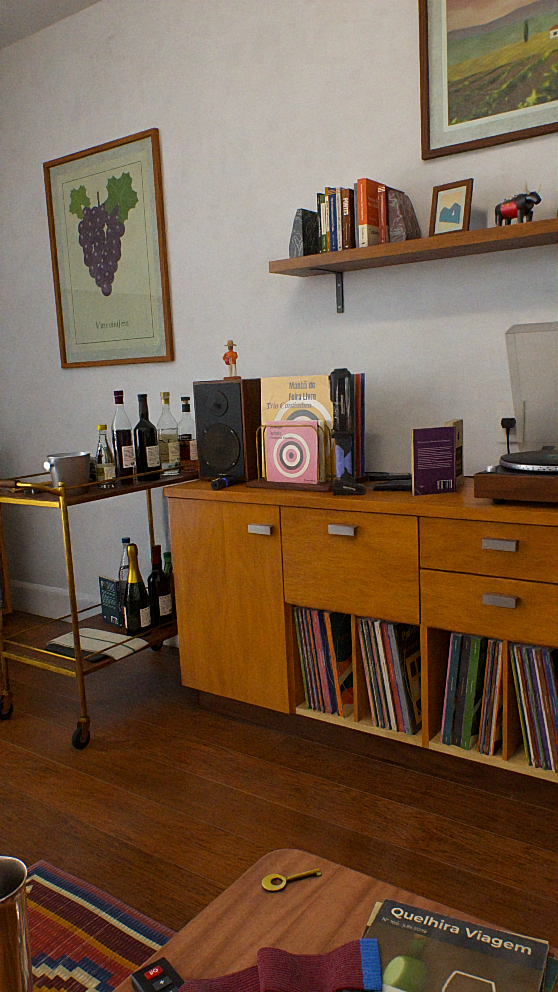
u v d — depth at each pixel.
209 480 2.536
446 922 0.944
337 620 2.218
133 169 2.925
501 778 2.003
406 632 2.115
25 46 3.175
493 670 1.916
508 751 1.936
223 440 2.450
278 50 2.486
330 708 2.244
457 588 1.908
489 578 1.854
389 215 2.186
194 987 0.853
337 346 2.538
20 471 3.666
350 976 0.859
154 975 0.881
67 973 1.453
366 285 2.440
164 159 2.839
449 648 1.986
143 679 2.882
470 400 2.301
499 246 2.087
